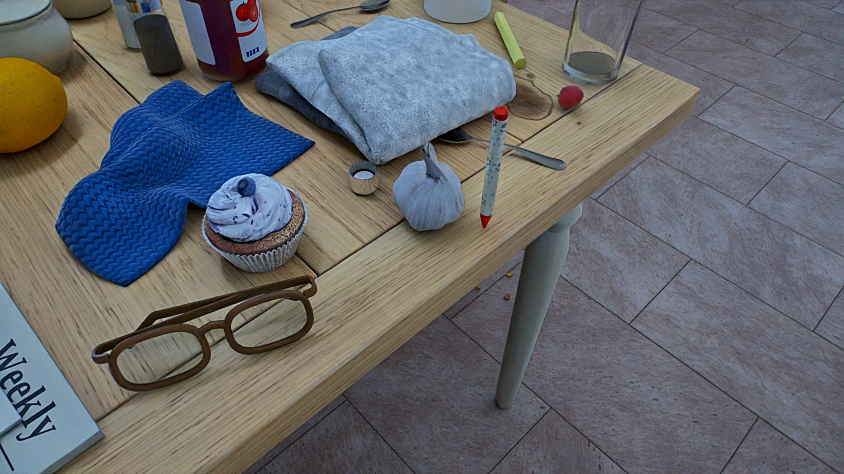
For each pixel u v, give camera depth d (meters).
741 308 1.323
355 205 0.456
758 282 1.377
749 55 2.140
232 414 0.332
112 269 0.401
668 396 1.166
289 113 0.542
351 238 0.430
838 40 2.230
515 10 0.700
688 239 1.474
